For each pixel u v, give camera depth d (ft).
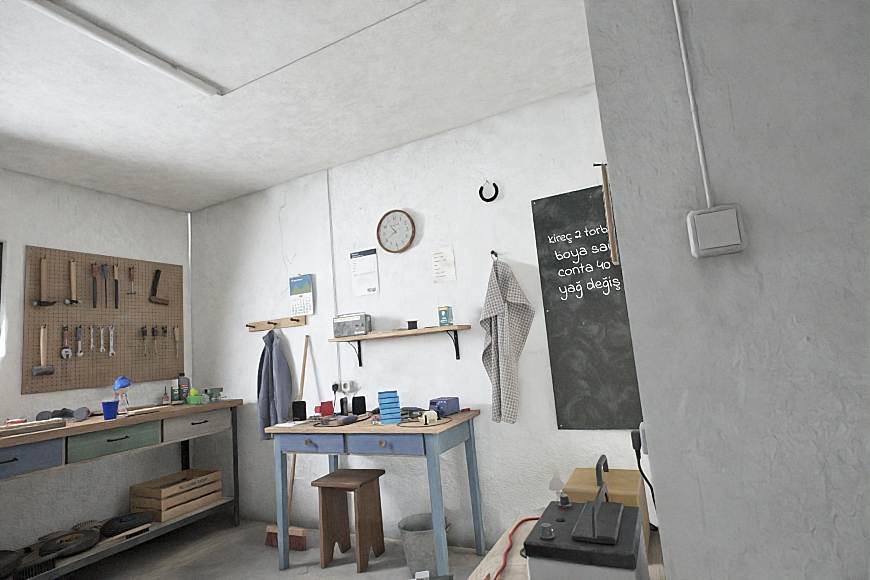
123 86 6.982
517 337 8.263
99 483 10.031
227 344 11.752
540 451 7.973
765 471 2.007
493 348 8.183
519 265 8.405
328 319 10.330
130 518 9.187
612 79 2.433
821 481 1.919
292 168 10.483
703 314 2.158
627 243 2.334
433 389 9.002
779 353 2.016
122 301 10.896
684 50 2.257
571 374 7.785
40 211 9.745
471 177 8.987
